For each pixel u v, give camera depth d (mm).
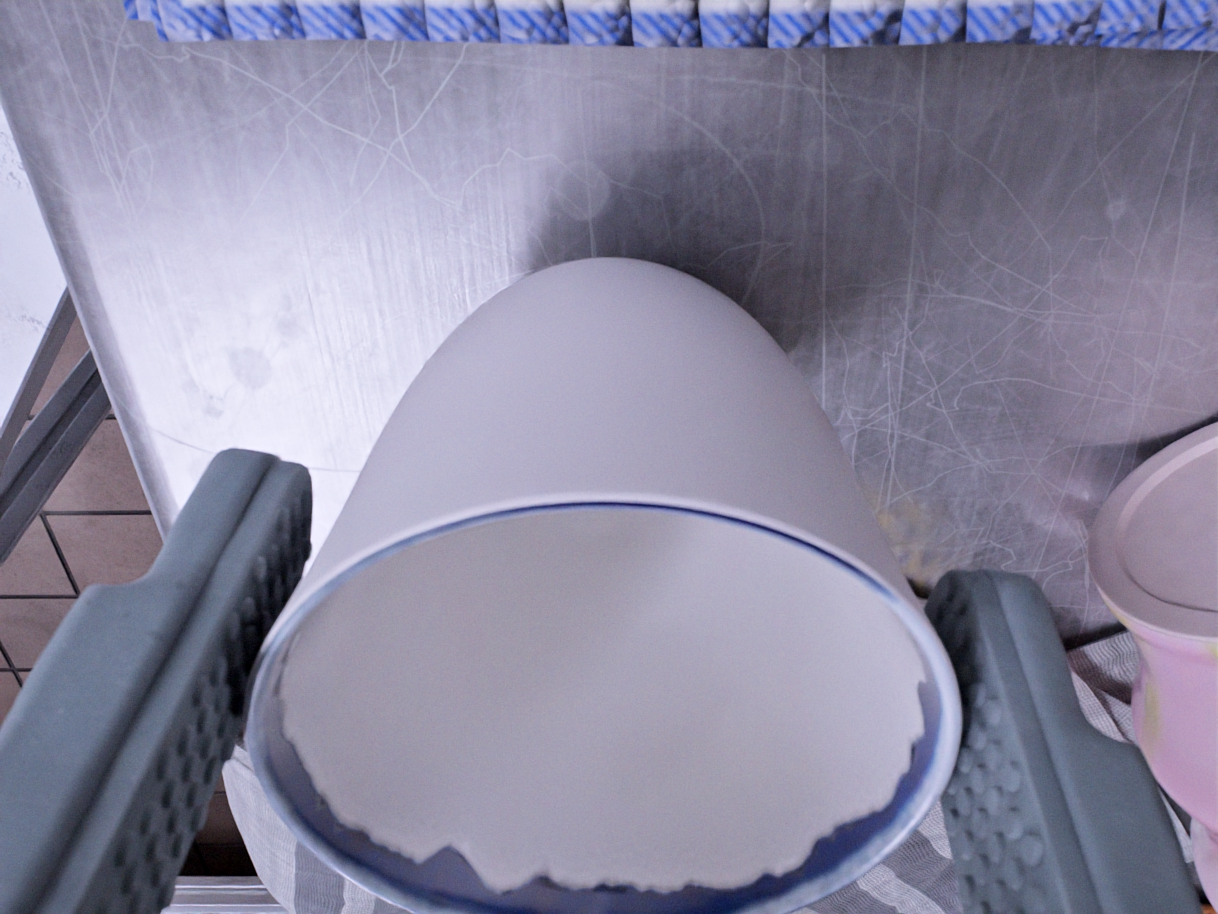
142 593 102
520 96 162
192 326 188
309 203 174
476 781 150
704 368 120
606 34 141
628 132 166
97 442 1323
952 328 187
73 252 180
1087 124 164
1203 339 188
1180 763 187
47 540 1426
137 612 100
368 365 193
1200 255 178
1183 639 164
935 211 173
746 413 114
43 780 85
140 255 180
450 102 163
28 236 362
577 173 170
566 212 174
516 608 175
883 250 178
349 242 178
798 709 149
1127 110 163
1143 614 171
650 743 160
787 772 145
